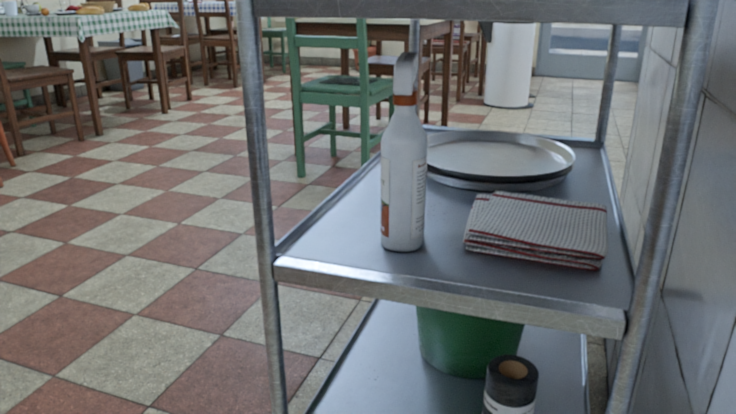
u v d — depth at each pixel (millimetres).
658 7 469
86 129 3695
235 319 1582
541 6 499
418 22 1298
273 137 3461
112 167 2909
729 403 519
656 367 845
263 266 713
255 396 1283
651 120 1196
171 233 2129
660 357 829
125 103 4267
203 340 1487
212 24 6483
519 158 1123
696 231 726
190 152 3163
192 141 3384
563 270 718
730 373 529
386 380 1039
